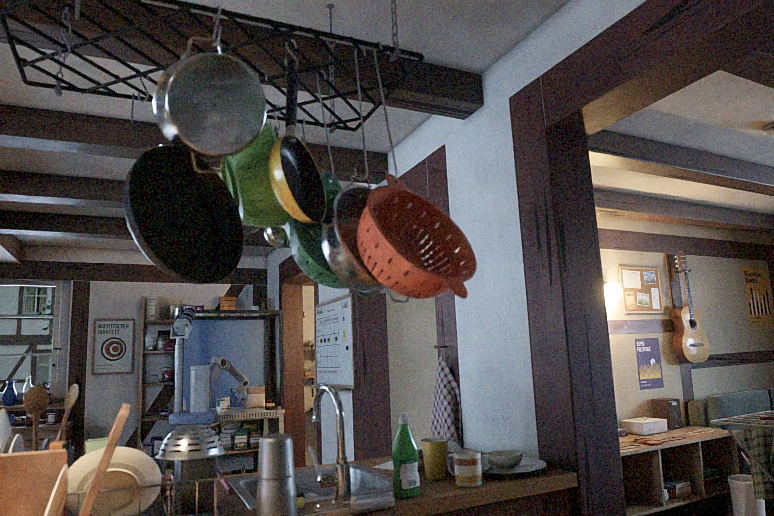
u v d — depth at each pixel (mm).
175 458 1236
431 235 1198
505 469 1688
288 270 4913
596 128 1850
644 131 2834
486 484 1552
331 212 1098
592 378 1733
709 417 4326
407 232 1202
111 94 1389
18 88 2123
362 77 1952
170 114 974
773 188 3474
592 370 1738
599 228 4442
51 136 2302
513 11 1792
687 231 4943
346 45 1947
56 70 2012
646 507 3454
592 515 1639
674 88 1573
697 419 4408
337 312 3643
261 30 1813
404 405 3421
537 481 1574
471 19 1830
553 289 1776
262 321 5192
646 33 1464
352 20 1811
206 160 2637
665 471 3925
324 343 3870
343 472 1413
